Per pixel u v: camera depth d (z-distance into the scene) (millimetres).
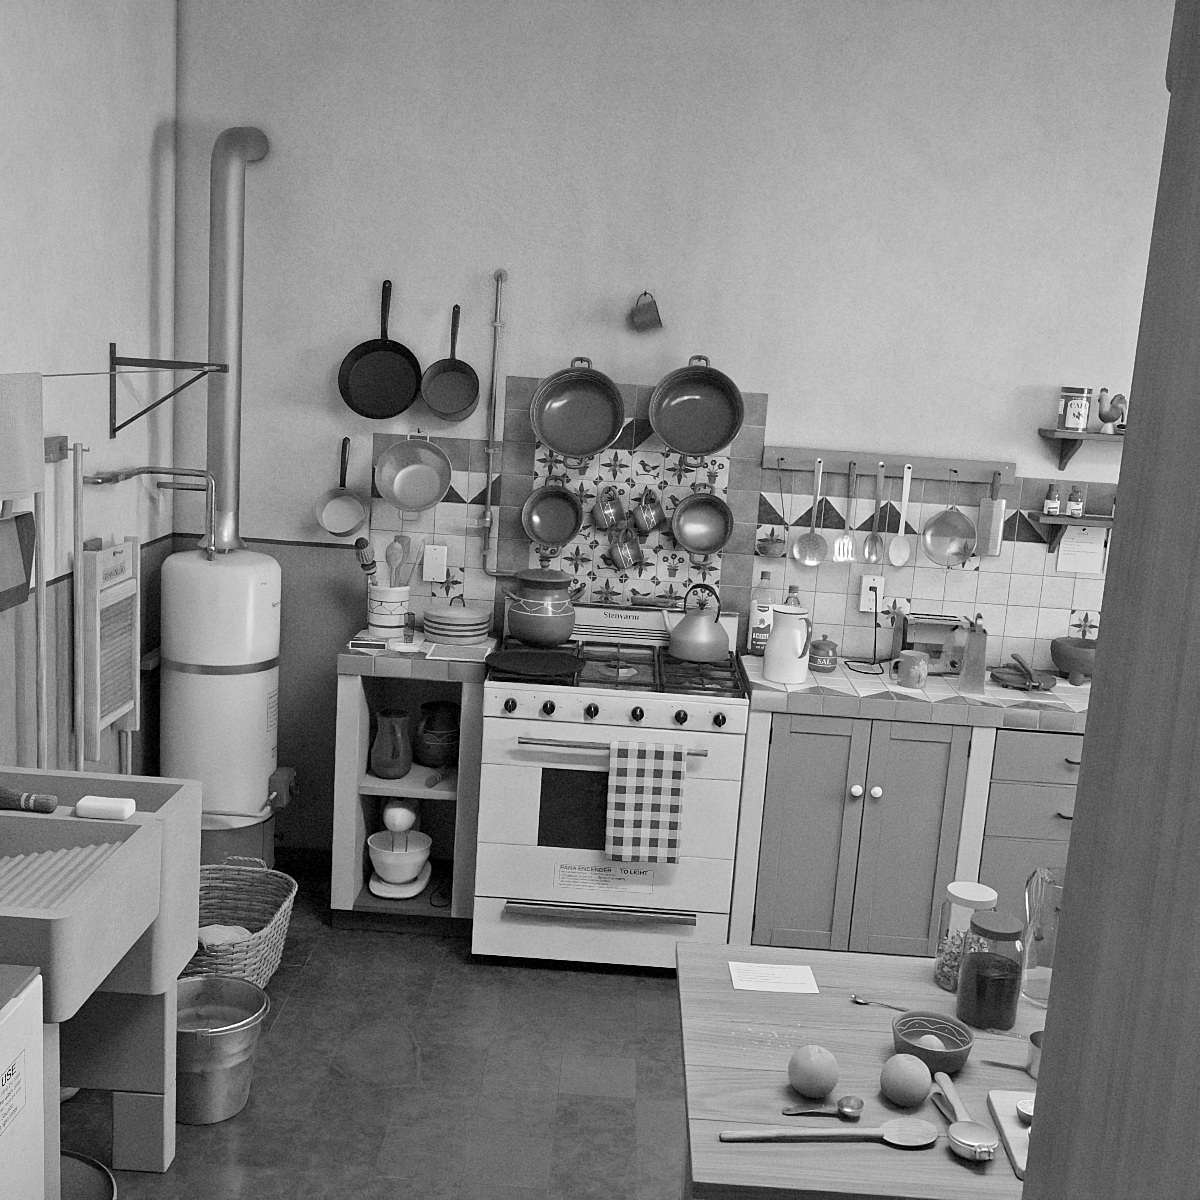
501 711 3874
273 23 4137
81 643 3555
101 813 2624
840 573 4408
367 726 4223
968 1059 2177
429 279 4266
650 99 4157
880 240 4219
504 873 3958
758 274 4245
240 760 4152
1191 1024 165
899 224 4210
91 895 2286
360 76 4160
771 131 4167
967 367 4285
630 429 4337
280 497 4399
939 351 4277
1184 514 177
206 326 4305
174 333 4311
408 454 4335
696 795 3904
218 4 4130
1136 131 4147
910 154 4172
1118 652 197
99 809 2622
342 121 4185
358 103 4174
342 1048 3533
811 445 4338
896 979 2444
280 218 4241
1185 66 187
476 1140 3168
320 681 4508
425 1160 3078
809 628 3963
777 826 4017
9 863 2577
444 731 4327
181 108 4187
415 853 4224
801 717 3956
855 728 3959
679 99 4155
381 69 4155
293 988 3836
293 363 4321
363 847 4301
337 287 4276
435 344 4302
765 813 4010
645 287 4258
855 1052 2175
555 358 4303
